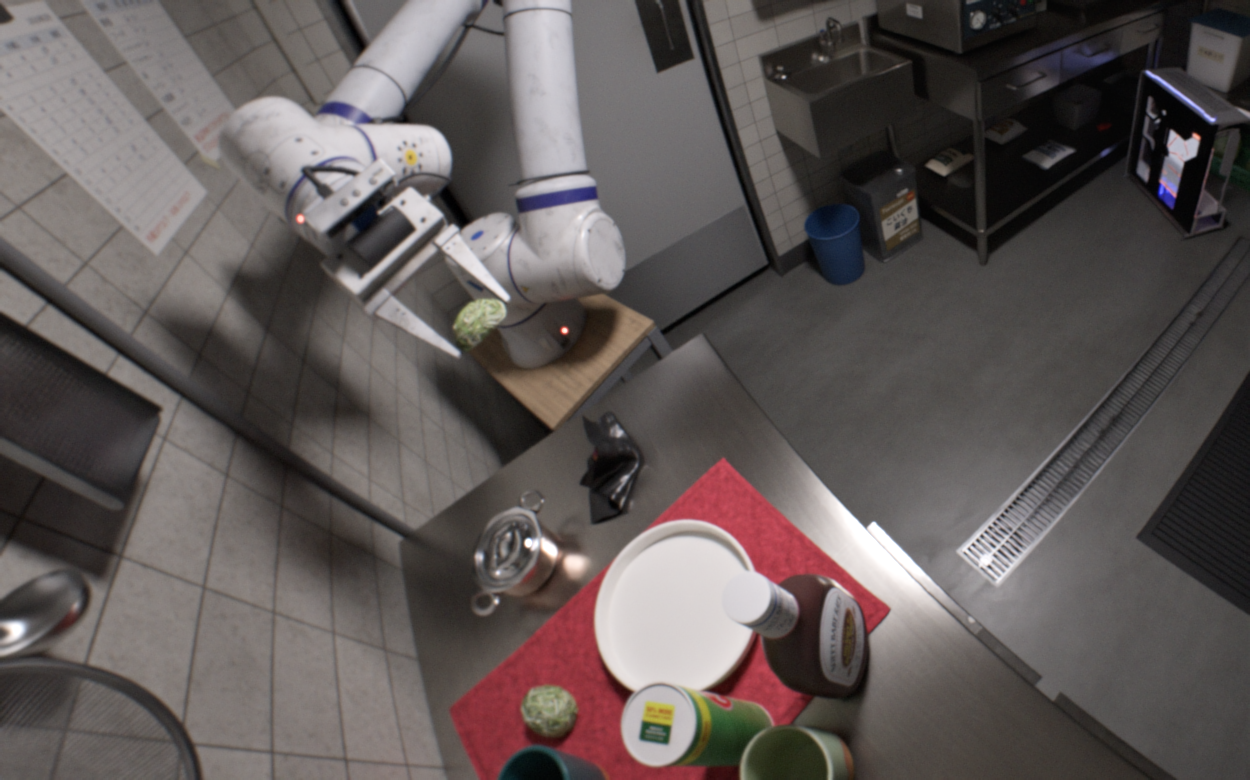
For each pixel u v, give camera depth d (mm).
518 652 409
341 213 293
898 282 2105
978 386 1757
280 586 256
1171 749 960
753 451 663
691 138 1590
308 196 296
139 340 212
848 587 538
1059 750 421
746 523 583
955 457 1558
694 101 1542
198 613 171
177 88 332
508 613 441
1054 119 2767
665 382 732
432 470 651
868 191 1986
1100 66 3289
